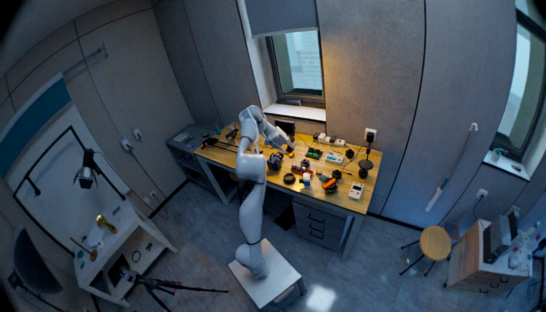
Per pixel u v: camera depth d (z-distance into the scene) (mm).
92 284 1352
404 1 571
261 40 1412
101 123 1457
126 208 1478
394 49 802
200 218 2201
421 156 1112
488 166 754
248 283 901
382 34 783
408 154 1173
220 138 1827
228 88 1766
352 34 882
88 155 1025
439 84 755
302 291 1200
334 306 1227
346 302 1230
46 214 851
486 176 795
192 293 1455
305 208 1363
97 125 1418
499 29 259
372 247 1565
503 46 302
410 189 1339
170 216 2286
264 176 662
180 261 1751
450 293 916
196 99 2205
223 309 1324
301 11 985
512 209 553
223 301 1388
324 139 1457
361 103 1160
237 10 1114
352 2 738
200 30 1411
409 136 1090
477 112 663
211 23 1303
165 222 2213
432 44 640
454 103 751
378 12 704
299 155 1414
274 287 867
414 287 1130
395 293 1157
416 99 909
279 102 1793
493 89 505
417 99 906
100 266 1014
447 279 1008
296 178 1239
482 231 769
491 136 653
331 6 818
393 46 794
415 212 1443
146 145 2054
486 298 619
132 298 1344
